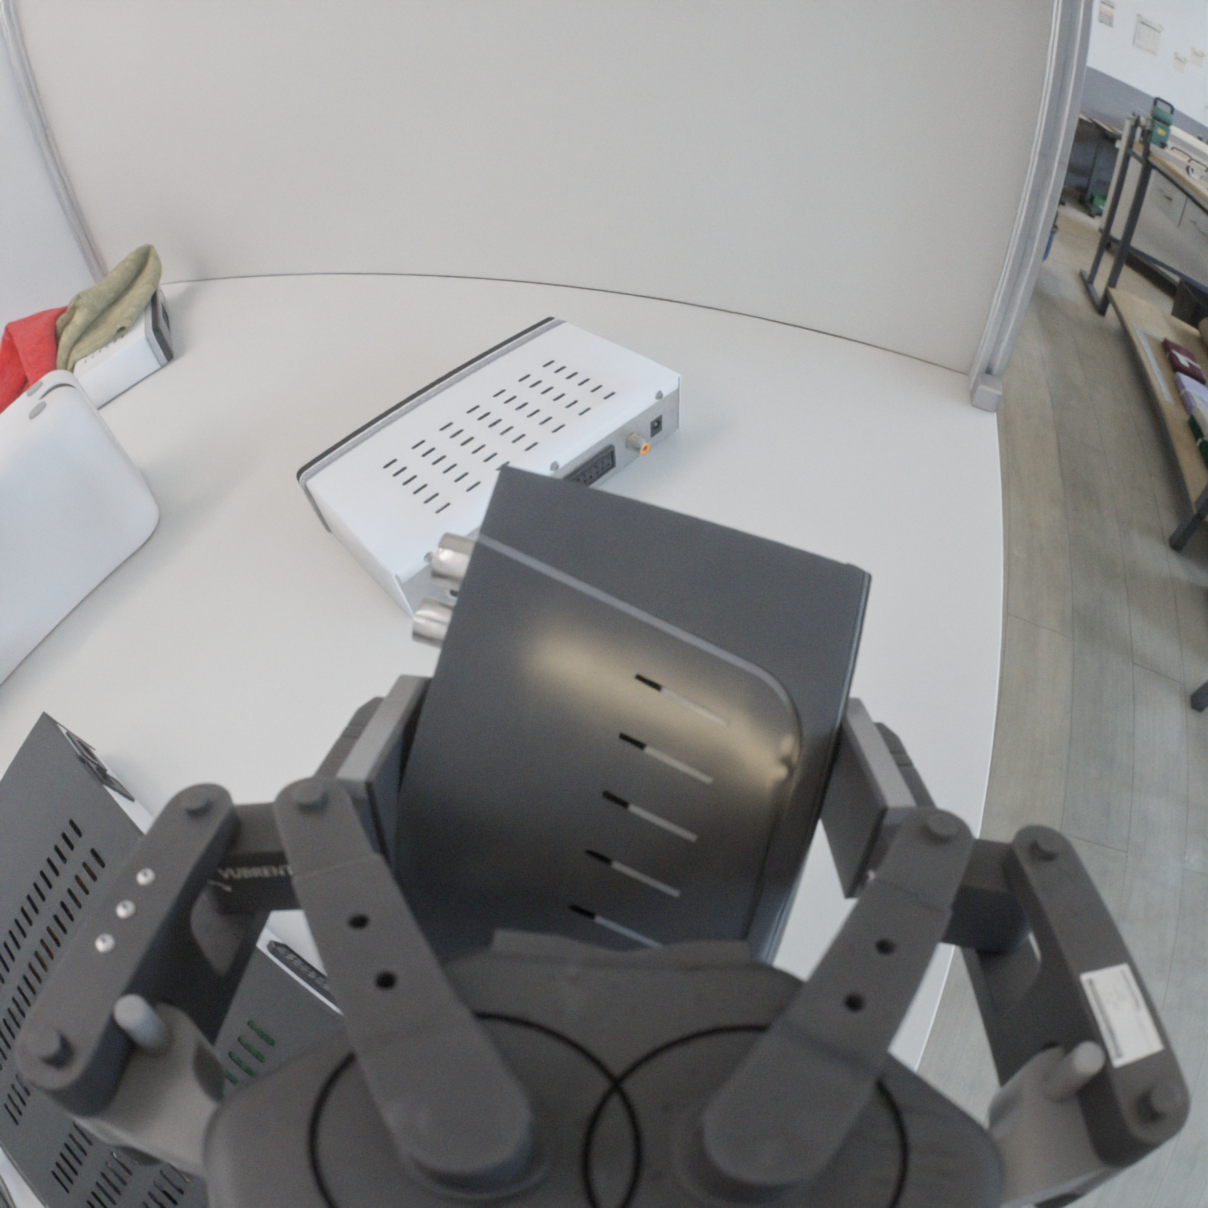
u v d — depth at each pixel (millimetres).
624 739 131
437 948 100
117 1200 96
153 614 305
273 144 420
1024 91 209
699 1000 61
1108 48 2084
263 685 275
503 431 301
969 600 275
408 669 275
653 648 112
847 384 373
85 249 589
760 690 111
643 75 302
